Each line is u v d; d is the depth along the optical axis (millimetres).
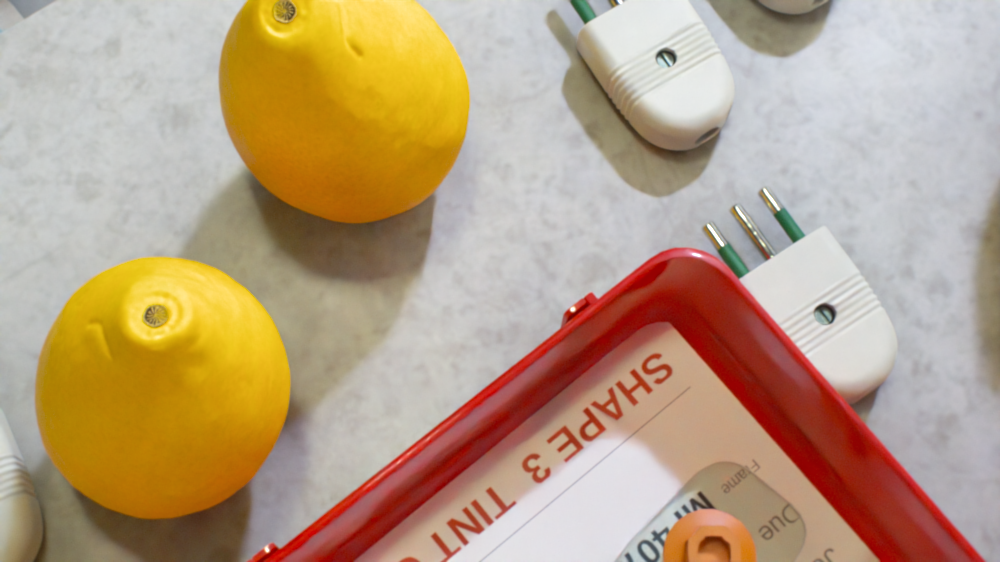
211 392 364
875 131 467
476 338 451
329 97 380
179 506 392
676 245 458
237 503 439
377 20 386
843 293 436
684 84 451
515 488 431
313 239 458
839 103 469
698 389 438
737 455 434
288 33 369
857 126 467
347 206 414
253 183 463
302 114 383
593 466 433
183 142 466
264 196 462
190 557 435
